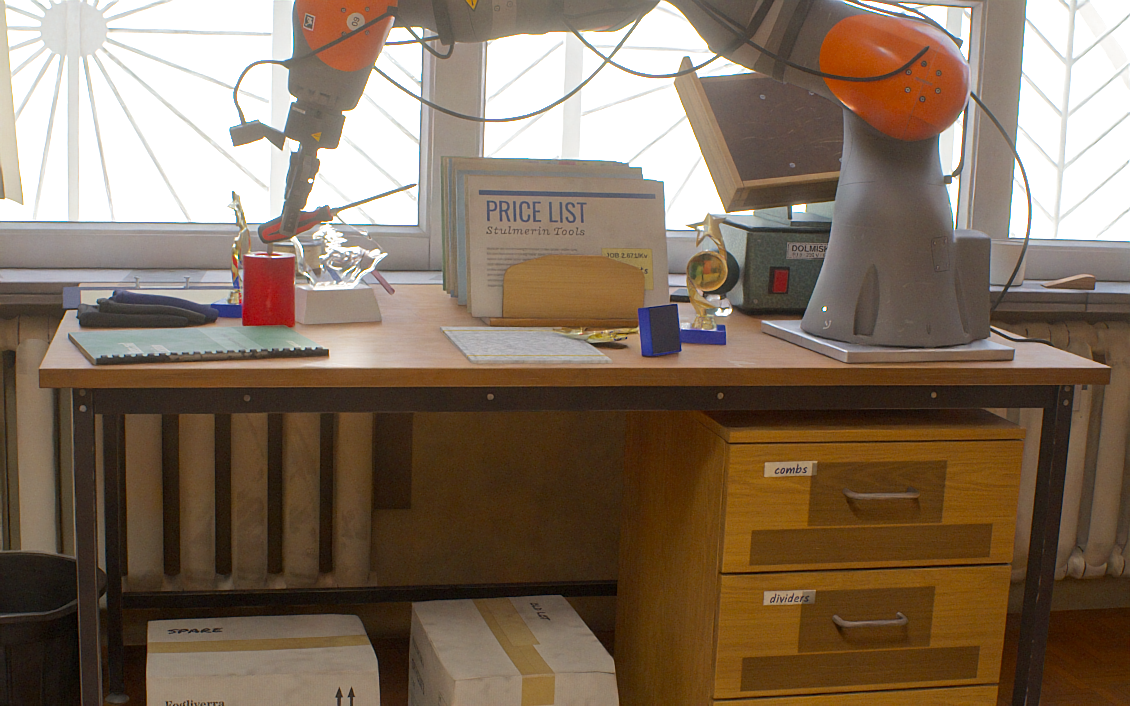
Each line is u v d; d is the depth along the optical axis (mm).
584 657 2415
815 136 2655
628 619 2669
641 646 2593
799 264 2564
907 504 2244
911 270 2214
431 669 2446
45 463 2802
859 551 2243
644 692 2576
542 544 3176
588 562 3203
